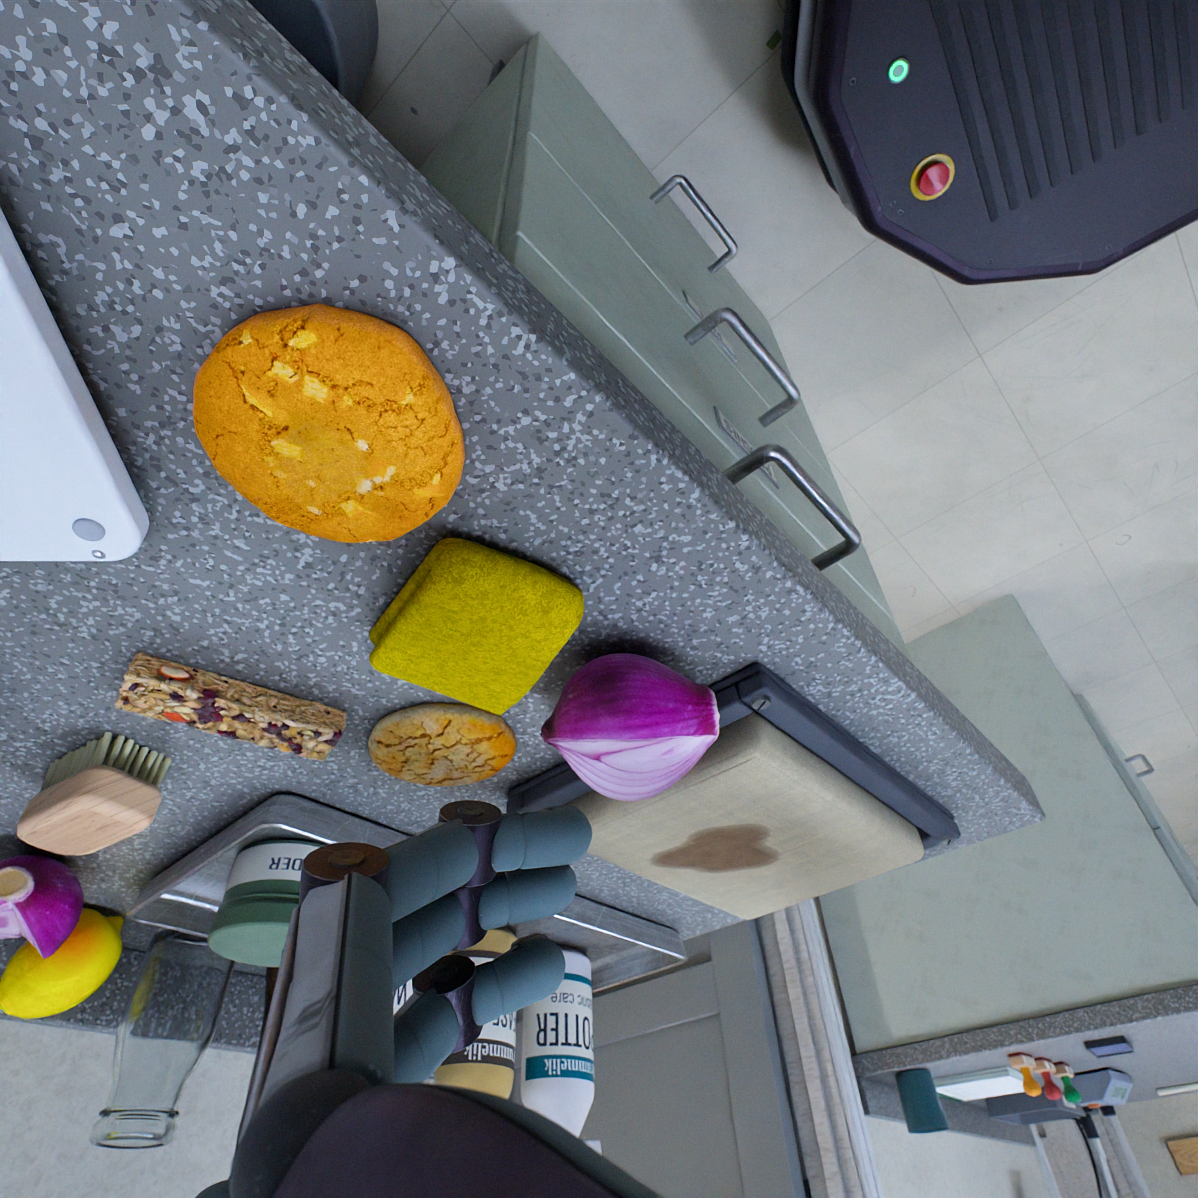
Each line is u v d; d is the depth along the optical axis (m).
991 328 1.225
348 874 0.128
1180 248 1.143
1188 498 1.525
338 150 0.202
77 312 0.229
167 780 0.434
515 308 0.239
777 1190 1.309
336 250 0.220
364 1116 0.074
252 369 0.226
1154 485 1.495
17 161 0.199
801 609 0.349
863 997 1.489
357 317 0.227
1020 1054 1.311
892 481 1.455
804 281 1.152
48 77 0.186
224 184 0.205
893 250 1.123
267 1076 0.089
